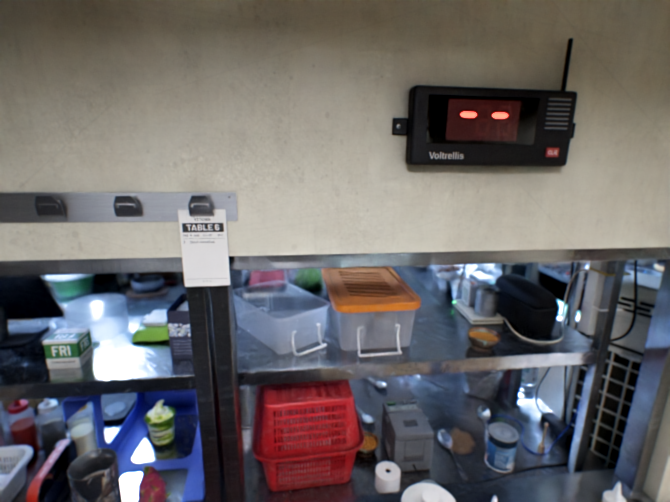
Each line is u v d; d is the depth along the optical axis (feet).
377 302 3.421
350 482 3.876
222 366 2.677
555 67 2.324
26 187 2.116
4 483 3.408
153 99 2.087
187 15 2.008
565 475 3.693
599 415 4.708
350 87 2.202
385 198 2.393
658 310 3.237
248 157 2.227
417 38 2.182
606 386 4.600
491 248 2.574
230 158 2.216
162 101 2.096
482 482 3.605
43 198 2.089
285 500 3.667
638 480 3.498
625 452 3.585
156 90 2.078
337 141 2.269
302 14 2.076
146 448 4.277
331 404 3.544
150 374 3.130
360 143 2.289
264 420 3.494
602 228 2.645
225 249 2.338
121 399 5.087
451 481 3.904
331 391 3.684
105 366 3.233
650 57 2.384
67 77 2.009
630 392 4.439
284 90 2.161
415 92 2.148
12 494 3.591
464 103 2.186
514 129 2.262
